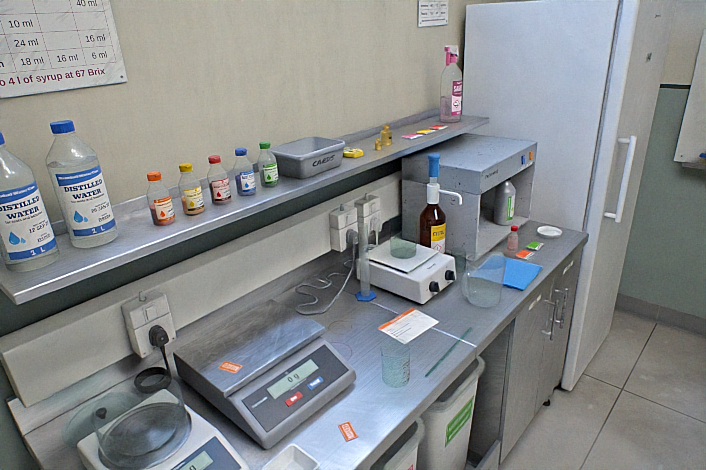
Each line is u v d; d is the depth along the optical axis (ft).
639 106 6.352
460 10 6.667
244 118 4.451
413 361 4.102
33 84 3.144
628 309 9.461
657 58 6.462
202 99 4.091
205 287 4.219
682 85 7.687
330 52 5.051
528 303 5.174
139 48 3.609
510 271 5.352
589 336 7.497
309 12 4.720
